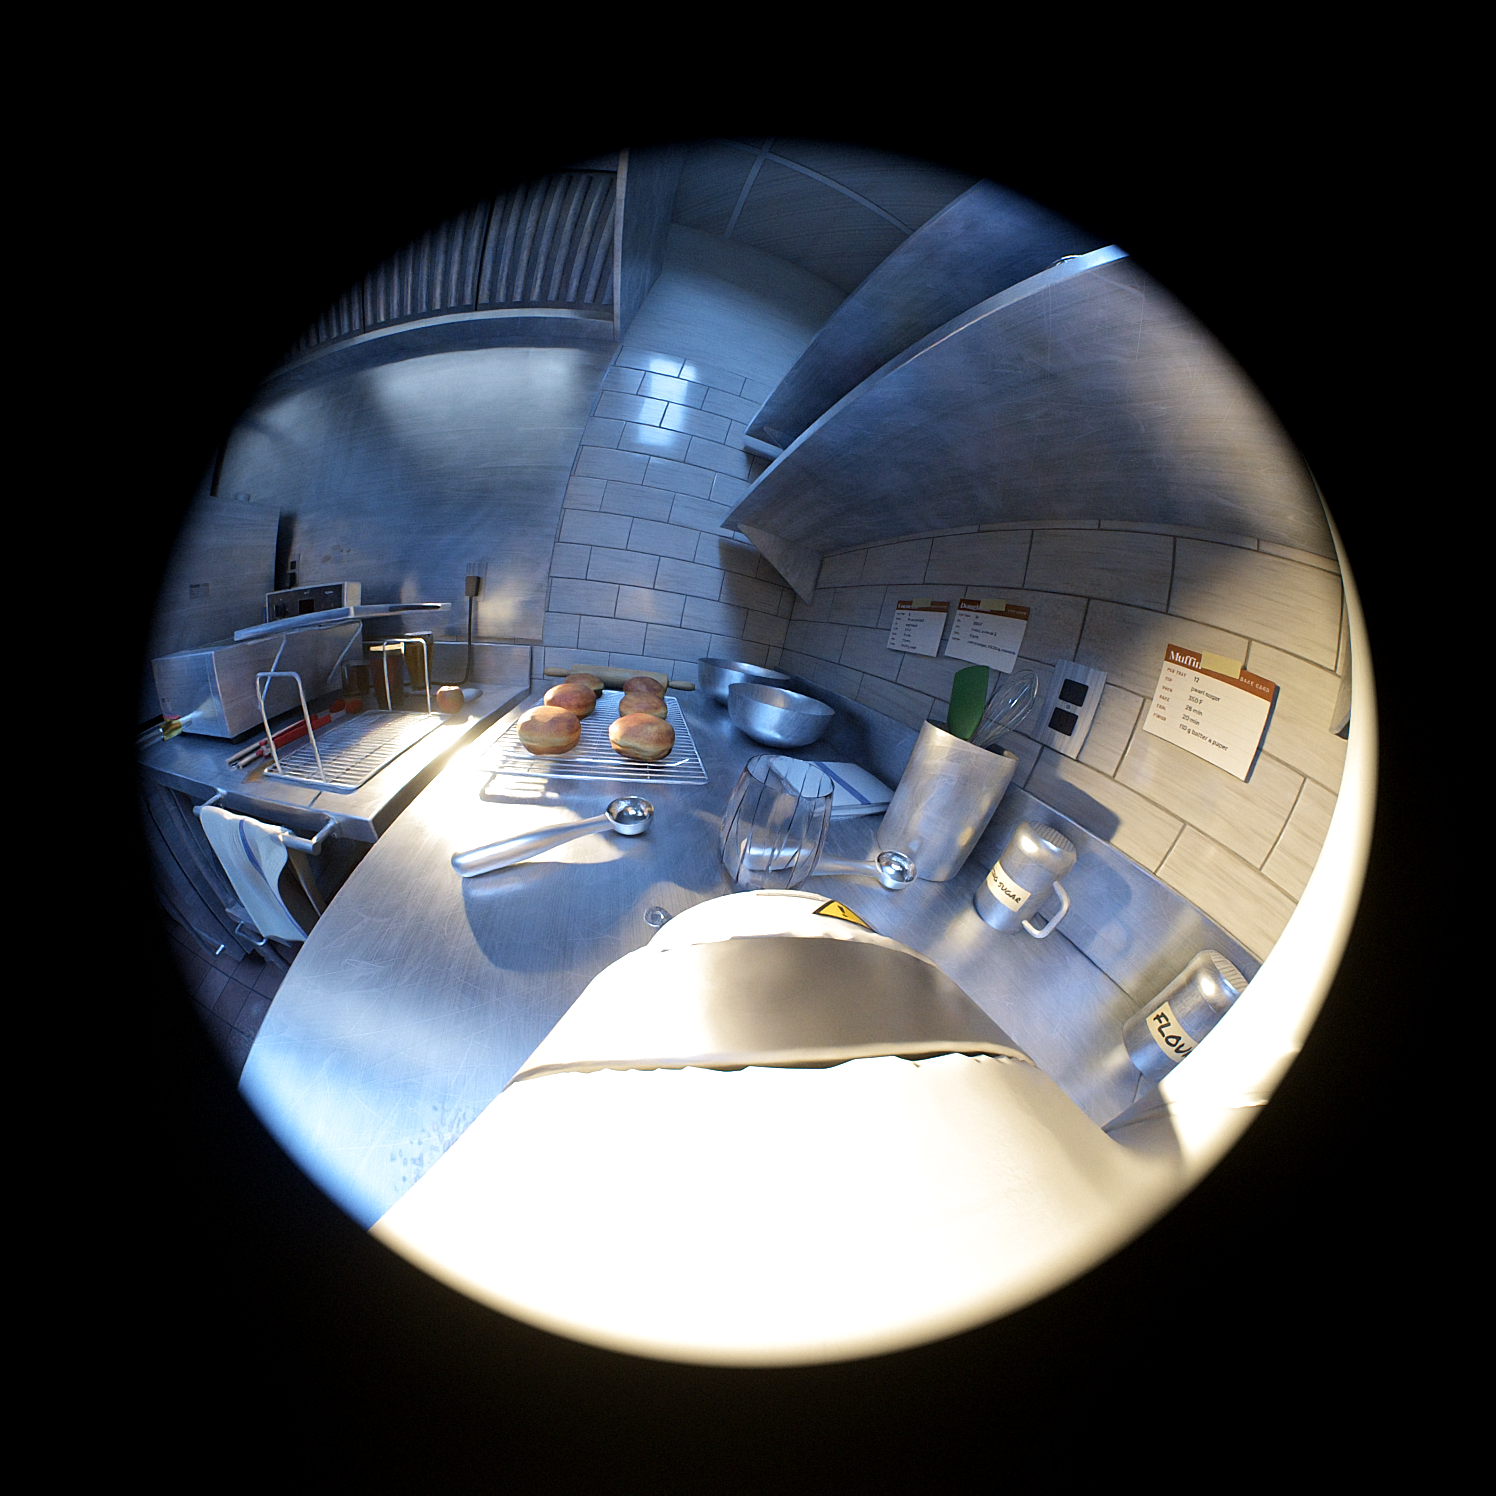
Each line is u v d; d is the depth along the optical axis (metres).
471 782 0.258
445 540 0.475
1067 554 0.232
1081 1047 0.092
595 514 0.631
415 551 0.441
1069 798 0.255
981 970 0.181
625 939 0.170
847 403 0.200
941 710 0.451
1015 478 0.206
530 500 0.534
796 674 0.864
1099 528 0.182
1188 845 0.115
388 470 0.275
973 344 0.074
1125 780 0.192
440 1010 0.077
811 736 0.545
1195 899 0.094
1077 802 0.245
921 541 0.467
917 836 0.292
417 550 0.443
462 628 0.603
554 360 0.329
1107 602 0.198
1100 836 0.213
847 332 0.217
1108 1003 0.119
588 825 0.238
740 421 0.616
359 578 0.371
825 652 0.773
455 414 0.297
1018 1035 0.119
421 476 0.346
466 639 0.628
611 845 0.250
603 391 0.448
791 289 0.341
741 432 0.635
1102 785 0.218
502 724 0.404
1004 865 0.237
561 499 0.568
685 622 0.860
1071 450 0.119
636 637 0.829
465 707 0.509
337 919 0.071
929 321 0.145
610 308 0.244
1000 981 0.168
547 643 0.737
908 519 0.431
